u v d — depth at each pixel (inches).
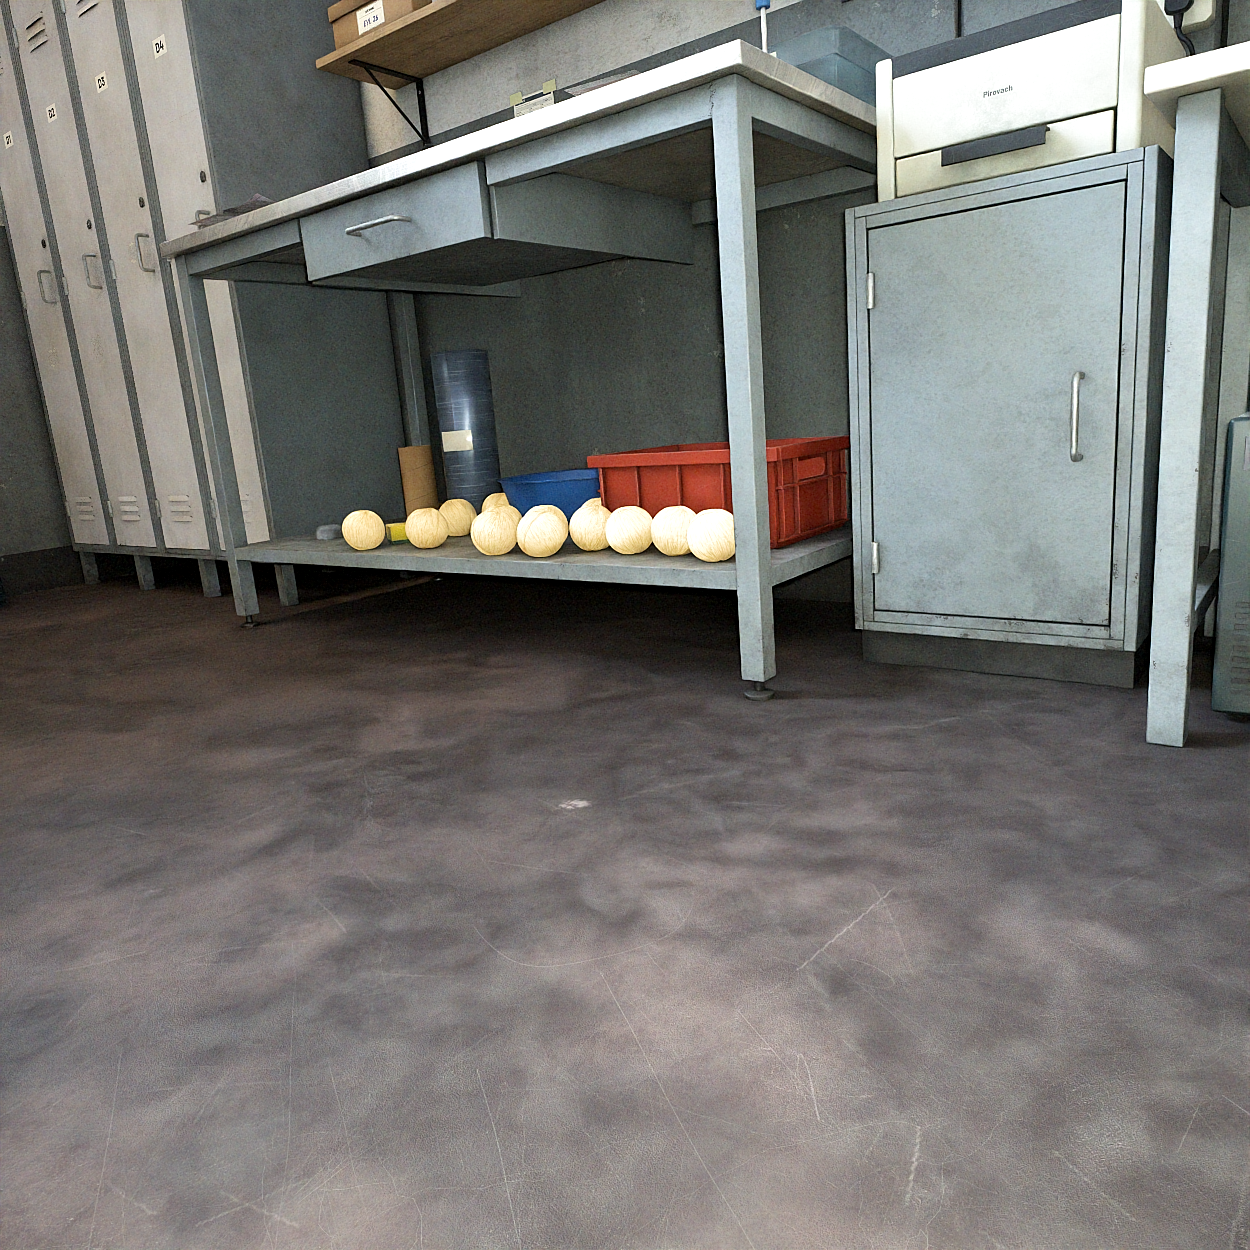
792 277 76.92
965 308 52.90
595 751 49.77
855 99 57.63
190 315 83.97
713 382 83.61
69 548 129.33
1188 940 29.25
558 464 96.88
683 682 60.92
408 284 80.63
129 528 117.44
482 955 31.57
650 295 85.57
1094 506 51.13
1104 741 45.55
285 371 97.37
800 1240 19.94
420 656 73.52
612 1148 22.84
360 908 35.34
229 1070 26.81
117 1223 21.81
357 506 105.72
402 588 105.59
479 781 46.91
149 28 91.36
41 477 125.90
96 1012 30.11
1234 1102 22.70
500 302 96.75
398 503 110.27
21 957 33.81
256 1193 22.35
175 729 59.66
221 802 46.90
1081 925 30.50
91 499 122.11
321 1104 25.15
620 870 36.64
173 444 106.29
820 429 78.40
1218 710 46.69
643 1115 23.83
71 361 116.88
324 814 44.38
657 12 78.93
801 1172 21.68
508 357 97.77
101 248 106.21
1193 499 41.45
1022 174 49.63
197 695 67.36
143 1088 26.35
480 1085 25.38
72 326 114.58
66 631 96.08
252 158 92.79
